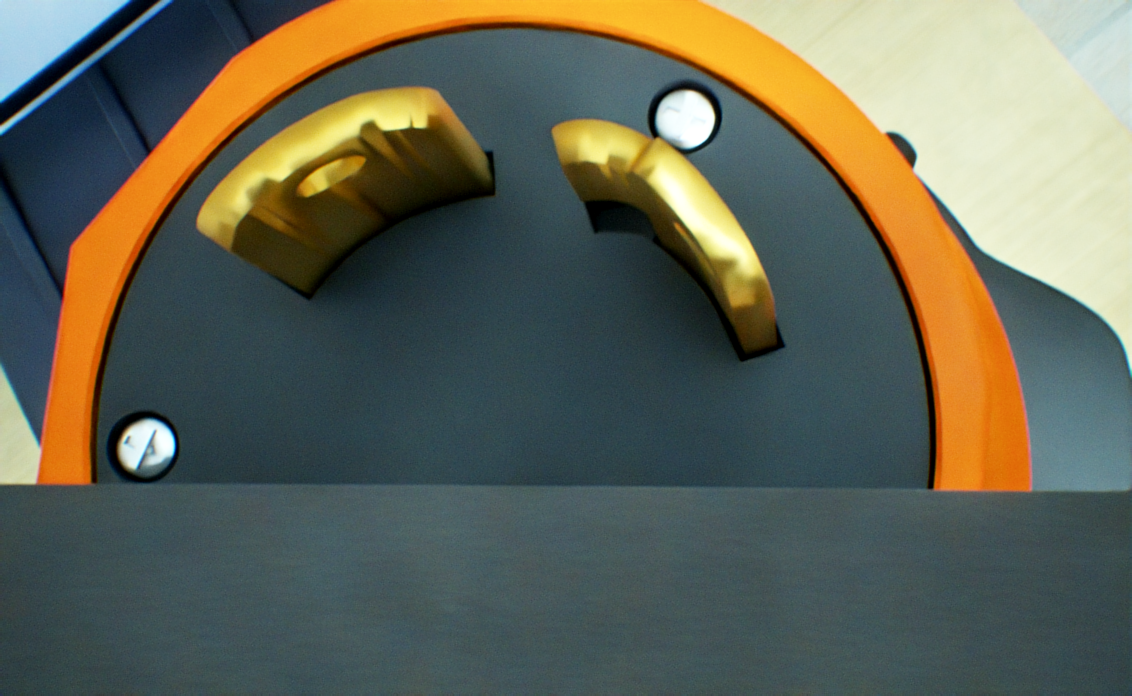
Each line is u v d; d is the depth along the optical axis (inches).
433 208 4.75
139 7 18.47
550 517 2.46
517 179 4.74
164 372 4.78
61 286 18.16
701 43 4.71
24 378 18.03
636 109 4.73
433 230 4.75
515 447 4.69
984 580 2.26
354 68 4.80
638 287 4.69
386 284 4.75
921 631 2.10
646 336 4.68
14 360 18.12
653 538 2.38
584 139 3.95
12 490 2.55
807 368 4.64
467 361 4.71
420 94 4.04
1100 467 6.75
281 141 4.03
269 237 4.26
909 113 17.74
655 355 4.68
